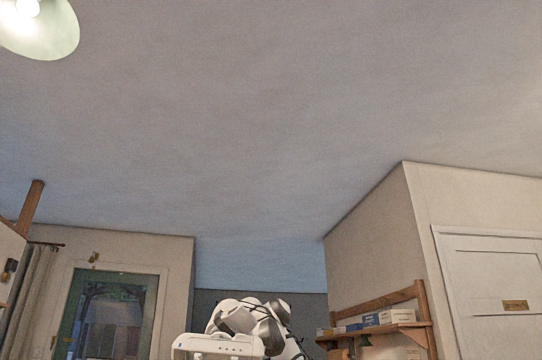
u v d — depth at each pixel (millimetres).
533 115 1893
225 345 684
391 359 2200
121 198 2980
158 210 3205
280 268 5122
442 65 1587
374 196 2736
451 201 2267
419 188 2271
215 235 3808
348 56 1564
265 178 2630
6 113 1925
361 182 2674
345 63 1603
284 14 1372
